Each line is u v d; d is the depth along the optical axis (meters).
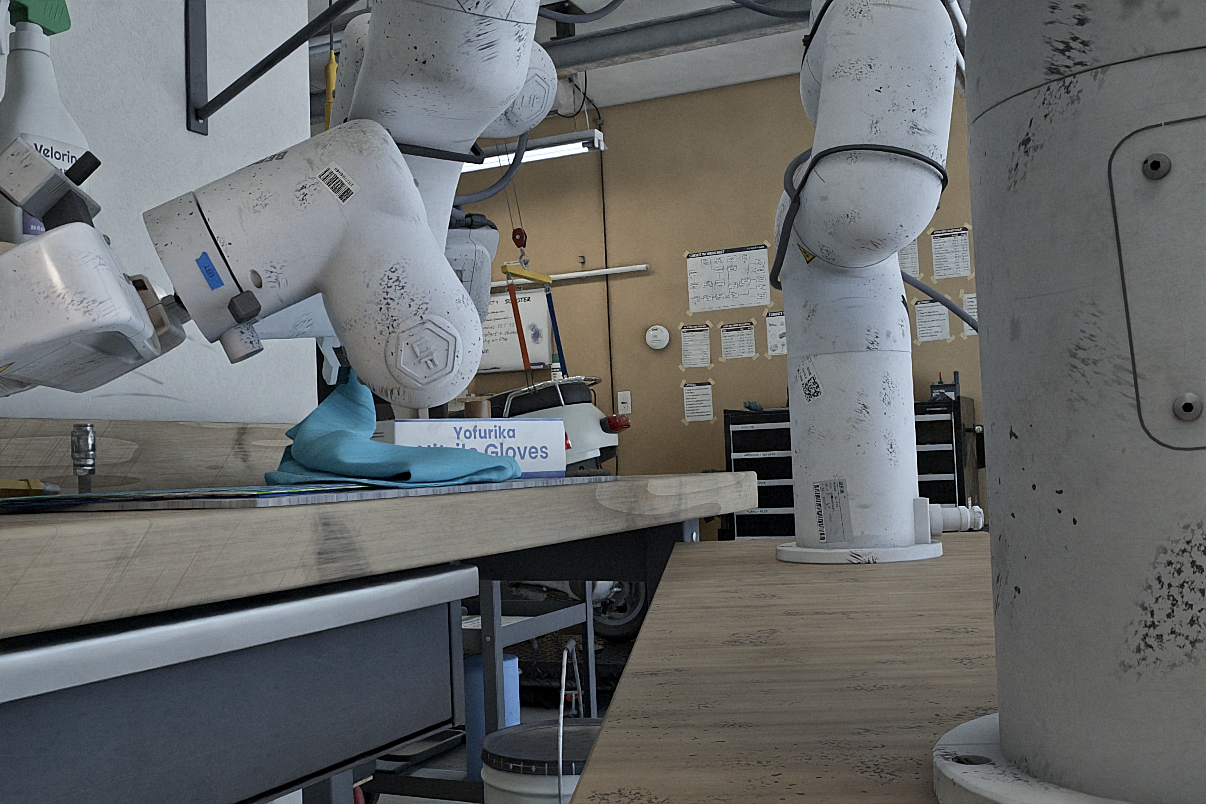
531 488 0.805
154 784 0.520
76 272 0.517
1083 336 0.235
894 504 0.868
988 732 0.289
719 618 0.592
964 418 4.980
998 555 0.264
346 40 0.744
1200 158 0.222
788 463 5.196
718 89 5.888
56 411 1.173
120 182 1.265
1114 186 0.230
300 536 0.576
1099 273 0.232
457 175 0.709
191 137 1.366
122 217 1.265
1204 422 0.220
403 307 0.611
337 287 0.607
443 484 0.781
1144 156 0.226
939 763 0.265
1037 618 0.246
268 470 1.419
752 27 4.479
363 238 0.599
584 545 1.259
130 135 1.281
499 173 6.407
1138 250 0.227
